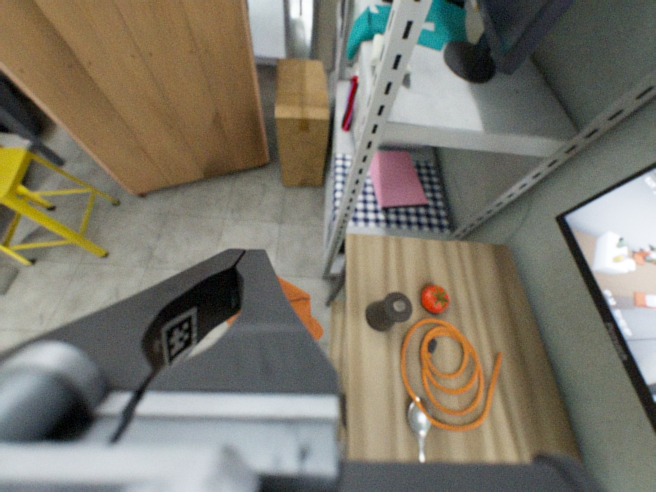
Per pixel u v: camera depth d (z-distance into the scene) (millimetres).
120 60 863
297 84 1242
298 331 68
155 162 1254
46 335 63
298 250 1370
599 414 430
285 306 79
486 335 519
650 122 391
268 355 60
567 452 438
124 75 903
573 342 479
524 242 602
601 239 359
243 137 1331
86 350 59
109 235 1307
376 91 387
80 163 1497
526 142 468
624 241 333
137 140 1125
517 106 498
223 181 1536
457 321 527
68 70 833
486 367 490
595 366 440
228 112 1178
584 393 454
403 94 480
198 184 1508
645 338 306
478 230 768
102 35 793
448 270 580
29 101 1687
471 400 461
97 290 1178
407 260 582
